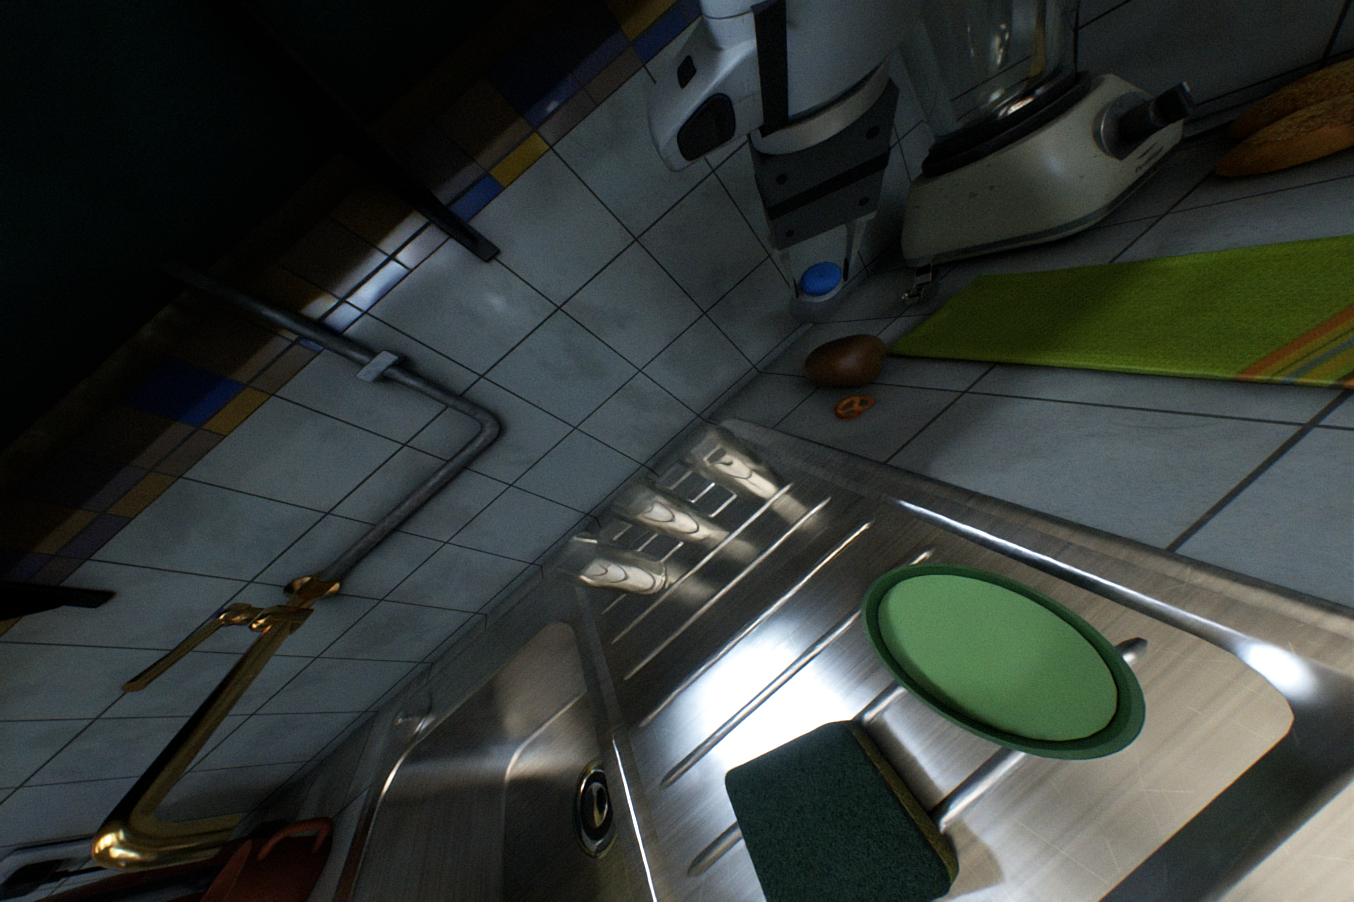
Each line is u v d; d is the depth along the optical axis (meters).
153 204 0.210
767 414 0.456
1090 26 0.337
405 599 0.477
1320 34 0.281
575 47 0.298
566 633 0.445
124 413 0.289
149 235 0.223
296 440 0.346
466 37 0.275
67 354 0.249
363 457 0.377
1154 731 0.141
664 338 0.456
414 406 0.374
